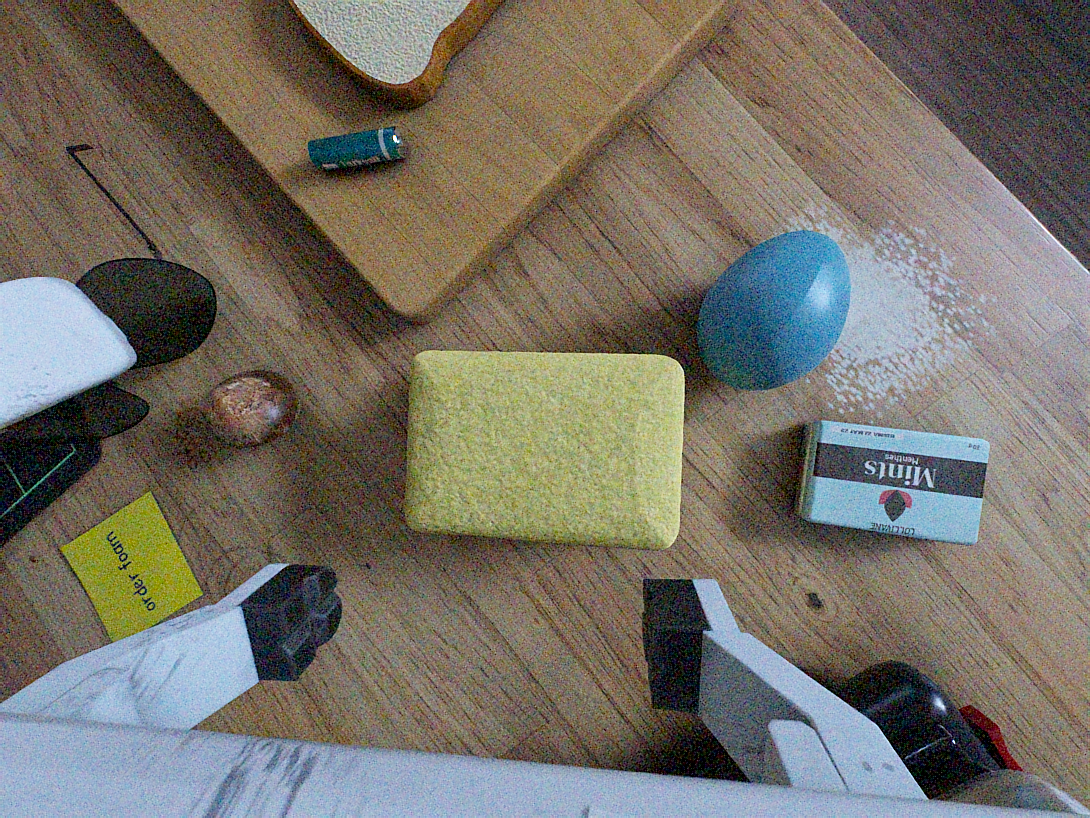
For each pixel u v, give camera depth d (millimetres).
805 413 220
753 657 65
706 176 227
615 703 232
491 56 221
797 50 221
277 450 260
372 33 216
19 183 287
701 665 73
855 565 216
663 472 179
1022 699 206
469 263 224
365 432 252
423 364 194
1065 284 205
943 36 1030
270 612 82
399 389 250
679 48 209
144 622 270
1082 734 203
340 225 231
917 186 214
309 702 256
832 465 201
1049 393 205
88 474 278
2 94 289
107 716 63
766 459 222
